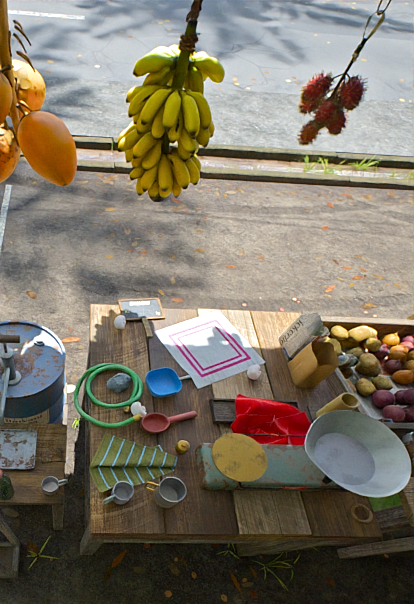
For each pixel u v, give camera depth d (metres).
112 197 3.129
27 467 1.328
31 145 0.885
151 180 0.973
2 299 2.501
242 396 1.269
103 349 1.339
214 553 1.786
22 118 0.903
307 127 0.944
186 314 1.445
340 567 1.788
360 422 1.049
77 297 2.550
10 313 2.446
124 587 1.692
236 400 1.222
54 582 1.685
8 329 1.448
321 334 1.300
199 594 1.695
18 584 1.673
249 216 3.110
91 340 1.356
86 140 3.425
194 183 1.002
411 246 3.038
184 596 1.688
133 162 0.978
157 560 1.756
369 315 2.626
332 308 2.639
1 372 1.350
